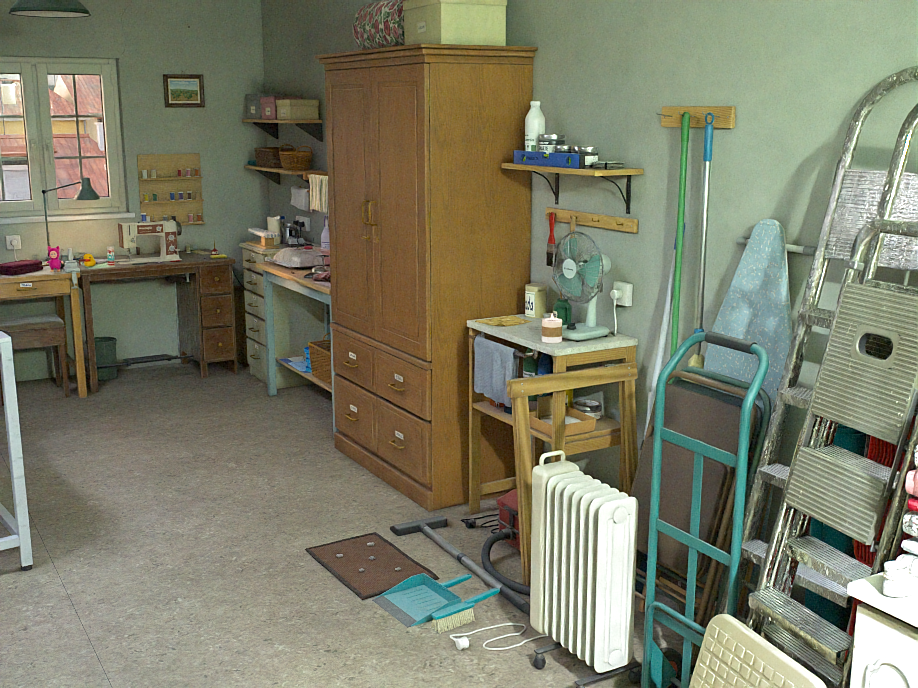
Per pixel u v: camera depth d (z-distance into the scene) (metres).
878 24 2.912
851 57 3.001
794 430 3.343
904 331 2.163
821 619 2.299
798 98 3.183
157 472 5.021
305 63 6.467
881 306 2.232
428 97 4.150
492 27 4.277
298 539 4.236
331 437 5.550
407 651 3.360
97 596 3.744
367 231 4.746
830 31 3.054
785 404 3.016
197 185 7.021
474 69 4.230
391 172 4.476
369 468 5.016
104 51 6.586
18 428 3.842
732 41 3.390
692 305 3.690
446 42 4.204
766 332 3.260
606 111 3.985
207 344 6.717
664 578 3.564
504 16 4.290
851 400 2.265
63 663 3.292
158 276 6.579
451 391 4.467
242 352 7.084
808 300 2.989
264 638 3.445
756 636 2.329
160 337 7.104
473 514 4.493
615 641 3.068
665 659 3.023
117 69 6.700
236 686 3.159
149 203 6.845
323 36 6.187
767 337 3.256
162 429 5.695
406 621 3.550
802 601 3.394
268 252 6.317
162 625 3.533
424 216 4.258
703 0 3.481
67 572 3.939
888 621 1.959
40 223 6.592
